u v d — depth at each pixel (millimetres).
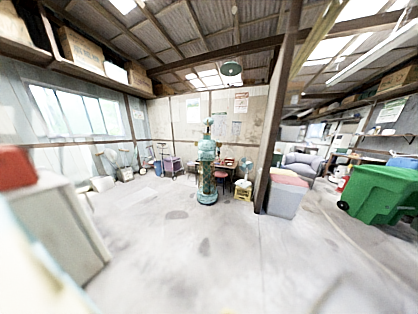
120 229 1113
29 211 447
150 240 1017
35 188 467
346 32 1203
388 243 1019
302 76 2465
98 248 719
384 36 1390
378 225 1248
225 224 1252
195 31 1570
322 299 274
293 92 1033
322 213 1457
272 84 1316
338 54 1669
